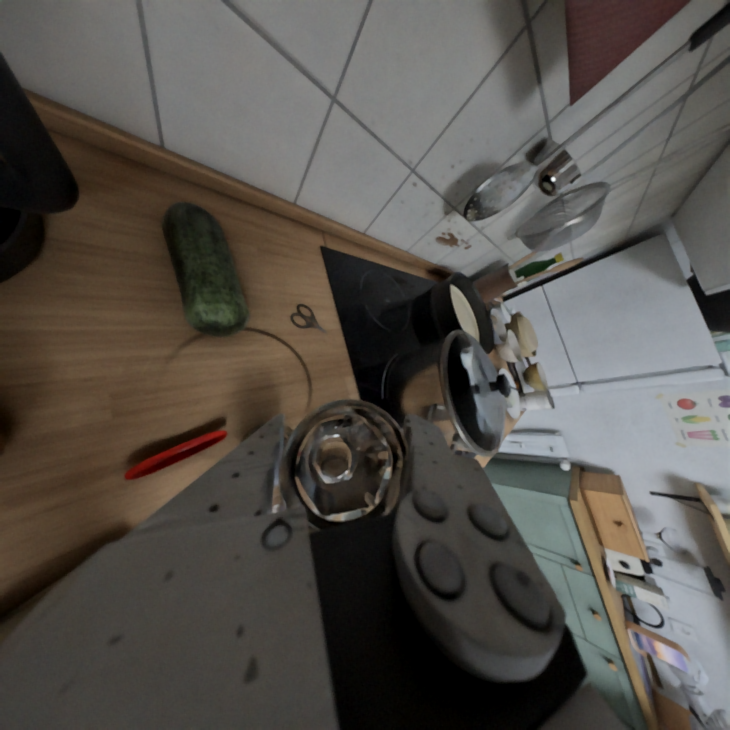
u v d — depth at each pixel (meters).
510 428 0.722
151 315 0.193
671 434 1.126
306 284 0.315
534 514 1.326
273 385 0.247
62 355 0.155
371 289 0.407
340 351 0.325
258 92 0.197
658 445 1.164
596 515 1.208
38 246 0.158
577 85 0.203
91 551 0.143
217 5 0.151
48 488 0.138
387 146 0.271
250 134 0.225
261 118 0.215
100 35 0.151
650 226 0.766
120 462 0.160
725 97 0.330
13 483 0.131
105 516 0.150
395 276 0.476
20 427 0.137
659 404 1.141
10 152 0.098
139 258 0.197
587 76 0.197
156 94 0.183
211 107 0.199
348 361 0.330
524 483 1.403
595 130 0.327
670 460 1.140
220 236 0.208
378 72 0.205
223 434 0.197
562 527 1.225
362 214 0.366
